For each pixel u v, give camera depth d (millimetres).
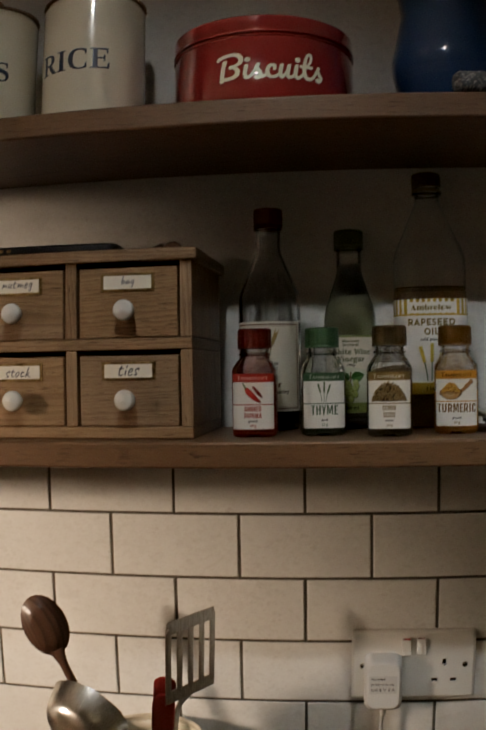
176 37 1036
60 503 1038
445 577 983
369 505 993
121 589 1028
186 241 1032
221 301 1026
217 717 1013
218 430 952
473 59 824
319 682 998
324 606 998
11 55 909
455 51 824
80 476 1035
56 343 856
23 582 1044
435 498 984
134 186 1040
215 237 1028
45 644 908
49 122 826
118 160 938
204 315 906
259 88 816
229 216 1026
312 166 989
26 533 1044
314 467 792
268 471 1008
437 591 984
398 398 818
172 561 1021
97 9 879
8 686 1046
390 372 819
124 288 848
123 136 839
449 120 792
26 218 1057
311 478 1001
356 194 1008
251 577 1011
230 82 822
